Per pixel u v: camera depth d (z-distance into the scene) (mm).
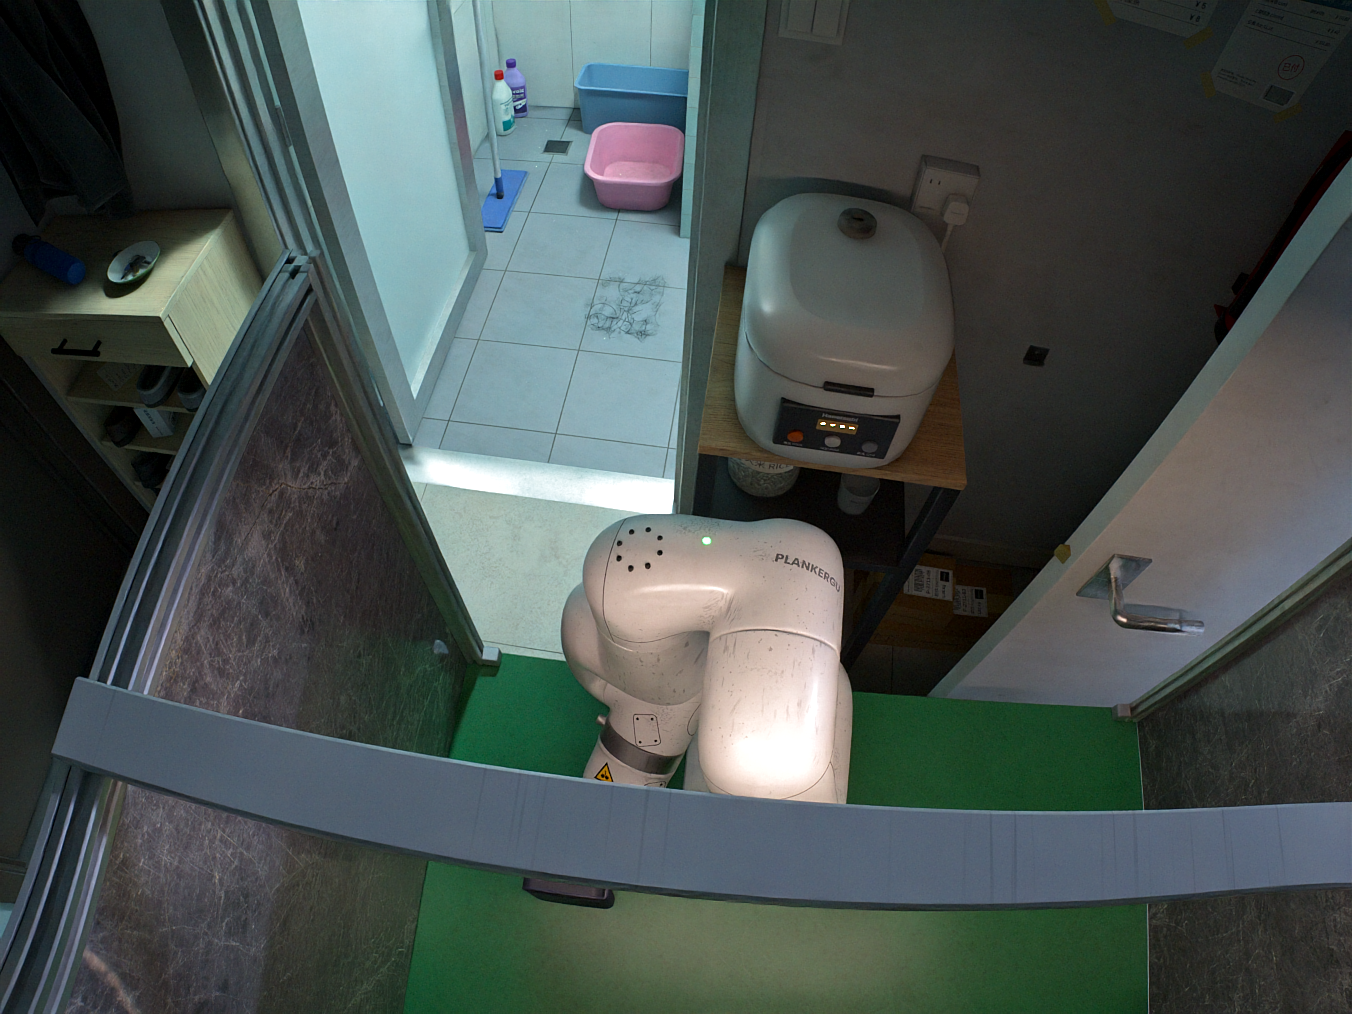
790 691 436
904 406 964
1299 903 558
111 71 1029
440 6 1675
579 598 619
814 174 1138
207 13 948
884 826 266
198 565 373
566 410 2185
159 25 960
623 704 691
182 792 257
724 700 443
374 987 651
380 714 662
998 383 1459
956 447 1129
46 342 1225
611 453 2118
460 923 790
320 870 540
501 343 2303
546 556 1957
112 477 1651
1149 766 877
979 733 921
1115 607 821
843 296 943
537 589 1912
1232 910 647
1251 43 789
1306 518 694
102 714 269
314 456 498
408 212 1862
